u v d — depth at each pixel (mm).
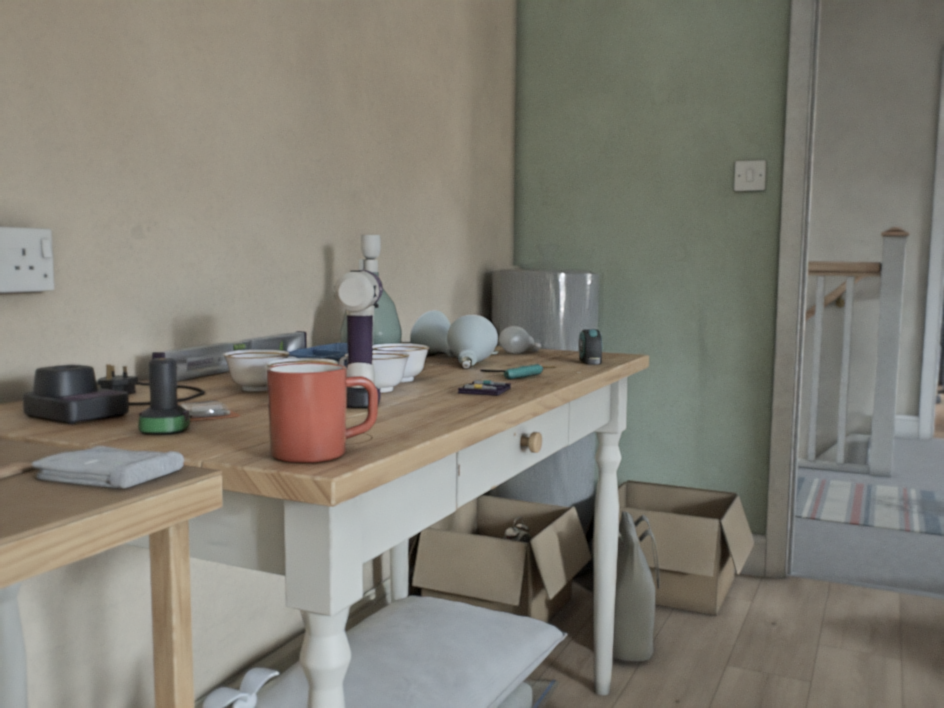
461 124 2517
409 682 1522
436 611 1802
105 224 1399
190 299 1578
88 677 1418
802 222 2519
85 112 1353
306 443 878
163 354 1412
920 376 4667
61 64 1309
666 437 2754
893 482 3785
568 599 2448
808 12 2450
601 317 2807
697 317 2675
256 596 1795
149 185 1477
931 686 1979
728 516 2411
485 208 2697
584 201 2793
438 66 2373
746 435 2647
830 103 4724
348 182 2014
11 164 1244
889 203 4649
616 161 2736
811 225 4825
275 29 1750
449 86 2437
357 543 932
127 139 1429
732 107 2571
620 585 2054
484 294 2725
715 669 2053
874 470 3894
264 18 1718
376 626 1741
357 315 1194
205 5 1572
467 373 1572
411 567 2373
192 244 1575
